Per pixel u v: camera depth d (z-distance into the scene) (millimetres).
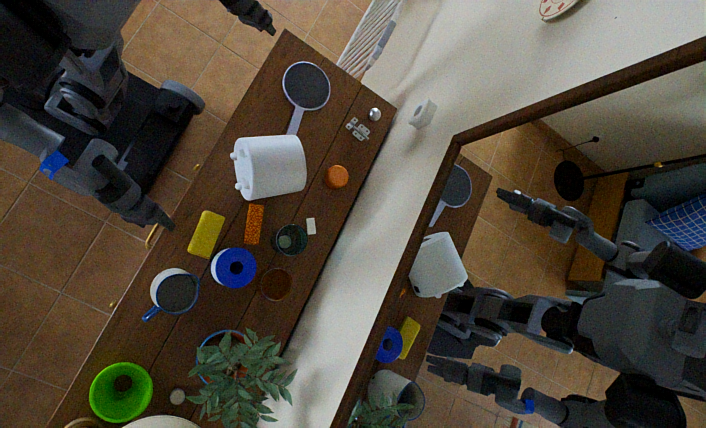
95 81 1223
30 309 1811
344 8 2555
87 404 1131
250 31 2317
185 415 1219
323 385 1048
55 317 1843
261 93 1405
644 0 775
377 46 1698
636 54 724
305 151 1442
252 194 1224
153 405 1191
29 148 955
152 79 2100
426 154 1223
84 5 745
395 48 2157
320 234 1432
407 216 1127
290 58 1457
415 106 1497
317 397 1043
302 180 1272
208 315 1272
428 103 1318
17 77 712
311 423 1005
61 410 1107
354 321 1080
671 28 687
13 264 1805
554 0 1002
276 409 1199
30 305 1813
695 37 639
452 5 1729
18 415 1759
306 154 1443
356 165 1510
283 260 1374
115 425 1150
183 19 2189
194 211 1287
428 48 1706
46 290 1841
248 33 2311
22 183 1848
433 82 1469
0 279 1782
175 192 2086
